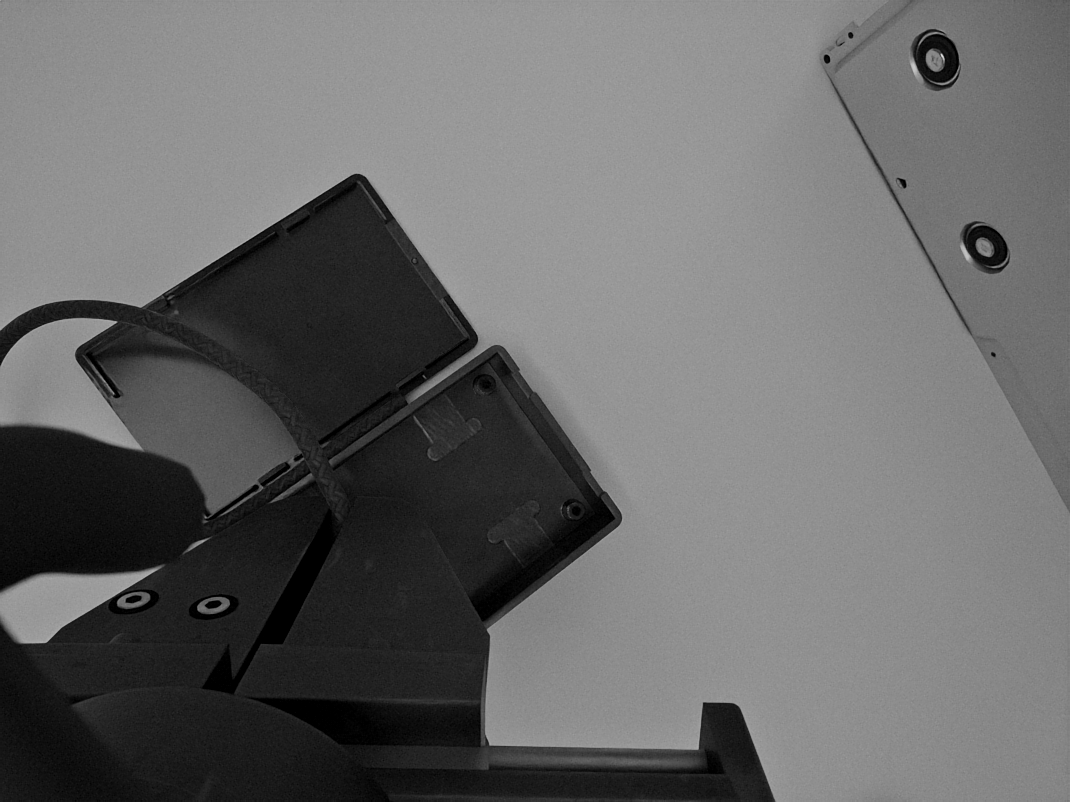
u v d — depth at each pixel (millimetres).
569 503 257
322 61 259
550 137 271
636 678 266
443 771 108
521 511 259
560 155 272
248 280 248
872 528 285
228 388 245
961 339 296
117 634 139
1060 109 220
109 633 139
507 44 270
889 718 282
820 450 283
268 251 249
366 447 251
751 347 280
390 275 256
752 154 285
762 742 273
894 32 254
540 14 273
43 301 239
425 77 265
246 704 99
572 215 271
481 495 257
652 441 272
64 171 242
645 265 275
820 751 277
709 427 276
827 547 281
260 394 188
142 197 246
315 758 97
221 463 243
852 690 280
